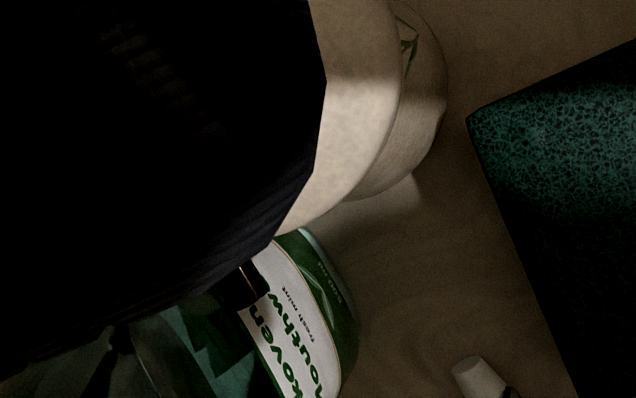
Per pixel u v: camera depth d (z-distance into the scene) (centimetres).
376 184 21.3
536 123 19.1
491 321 23.9
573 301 19.7
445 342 24.8
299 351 18.4
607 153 18.6
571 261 19.5
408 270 24.8
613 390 19.9
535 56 21.6
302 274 21.6
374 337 25.9
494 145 19.6
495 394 22.8
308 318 20.1
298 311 19.7
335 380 20.4
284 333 18.1
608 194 18.8
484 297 23.8
